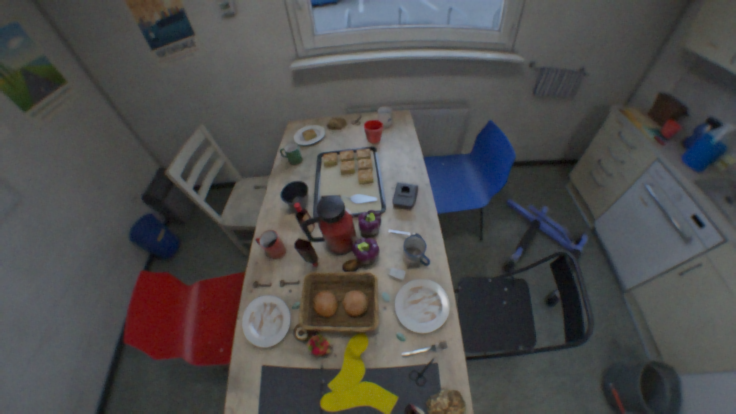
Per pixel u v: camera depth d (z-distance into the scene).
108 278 1.287
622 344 1.119
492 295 1.057
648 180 1.086
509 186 2.032
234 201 1.518
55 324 0.857
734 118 0.768
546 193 1.957
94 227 1.226
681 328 0.825
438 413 0.550
